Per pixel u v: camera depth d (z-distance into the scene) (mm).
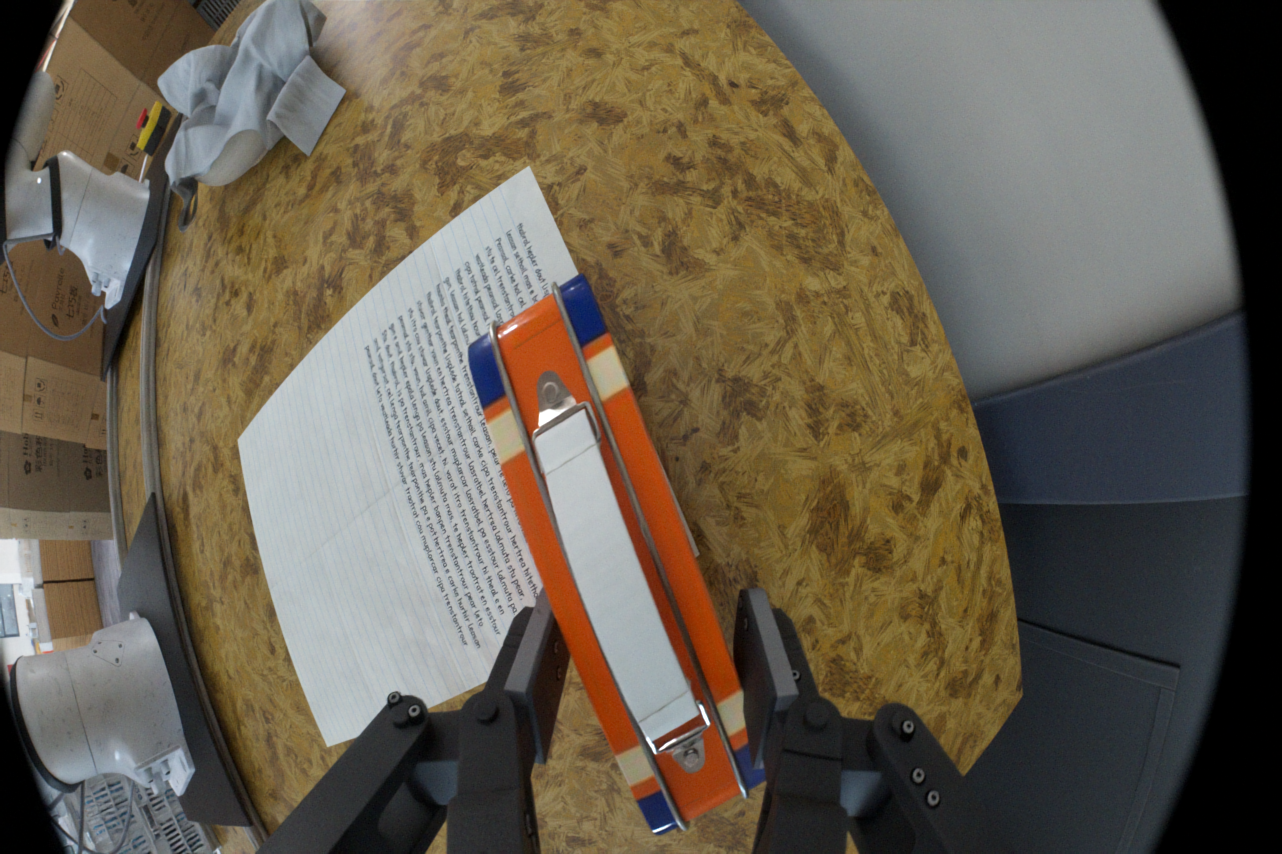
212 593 209
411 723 63
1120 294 71
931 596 178
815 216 202
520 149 218
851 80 223
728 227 205
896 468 187
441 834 183
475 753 59
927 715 170
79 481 660
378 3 252
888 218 199
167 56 360
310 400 214
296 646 200
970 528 179
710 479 194
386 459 206
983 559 175
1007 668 164
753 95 212
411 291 214
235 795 167
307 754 193
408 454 205
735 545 190
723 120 211
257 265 231
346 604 200
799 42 250
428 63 233
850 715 176
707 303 202
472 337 208
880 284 196
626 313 204
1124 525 89
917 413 188
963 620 173
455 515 200
